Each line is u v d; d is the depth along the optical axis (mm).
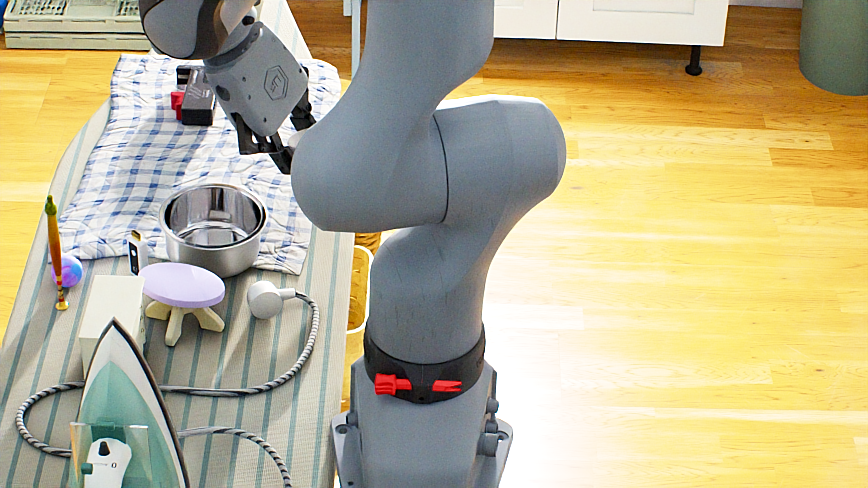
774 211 3713
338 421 1872
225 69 2004
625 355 3338
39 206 3654
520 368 3302
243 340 1986
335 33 4227
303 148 1628
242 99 2016
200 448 1848
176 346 1975
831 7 3956
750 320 3429
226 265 2047
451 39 1550
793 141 3924
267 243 2125
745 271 3550
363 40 4205
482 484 1806
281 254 2109
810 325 3421
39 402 1894
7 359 1947
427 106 1578
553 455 3122
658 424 3191
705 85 4095
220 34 1842
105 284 1922
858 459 3127
